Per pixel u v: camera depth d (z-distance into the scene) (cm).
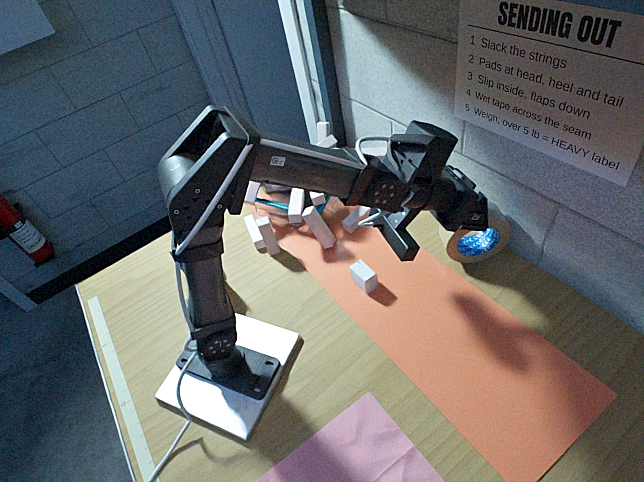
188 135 45.3
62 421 168.4
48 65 164.3
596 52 47.3
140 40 178.4
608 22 44.6
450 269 78.0
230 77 202.8
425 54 70.6
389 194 55.5
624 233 57.1
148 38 179.8
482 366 64.2
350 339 72.0
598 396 58.0
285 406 65.9
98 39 169.3
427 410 61.5
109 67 177.3
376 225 67.1
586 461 53.2
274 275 85.4
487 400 60.6
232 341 61.7
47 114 173.5
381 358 68.5
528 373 62.1
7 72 157.9
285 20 102.1
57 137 180.6
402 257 63.2
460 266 78.3
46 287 215.9
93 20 164.7
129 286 91.1
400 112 85.4
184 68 195.6
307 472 58.5
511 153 66.6
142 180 214.6
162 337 79.9
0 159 172.5
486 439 57.1
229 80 202.2
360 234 88.6
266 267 87.4
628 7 20.2
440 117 76.1
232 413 65.4
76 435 163.0
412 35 70.7
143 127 199.9
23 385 184.4
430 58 70.2
